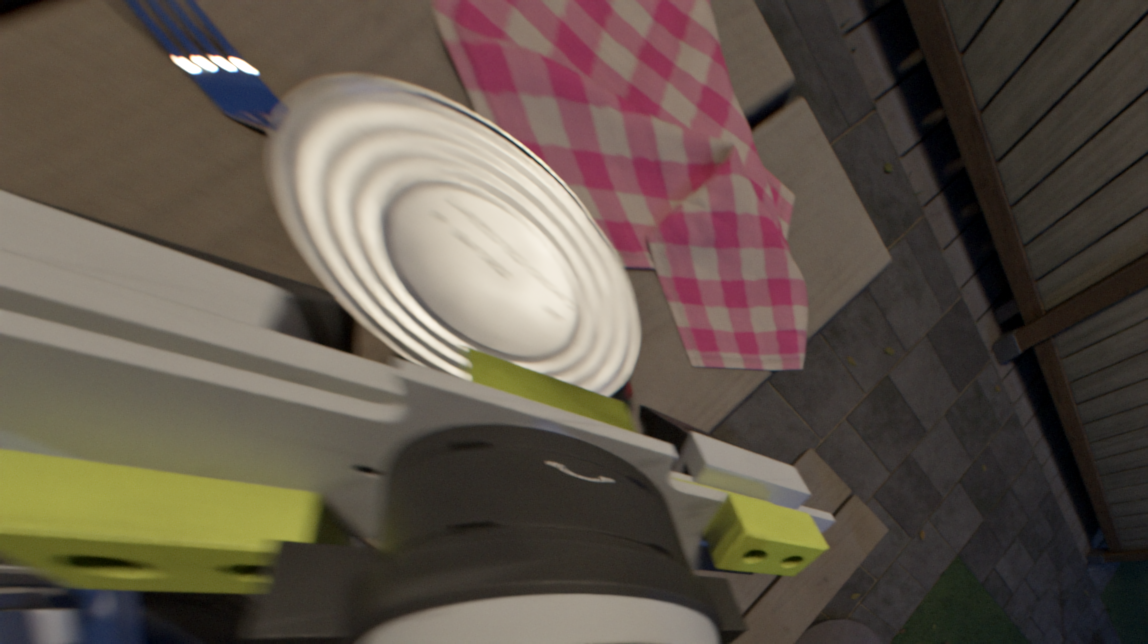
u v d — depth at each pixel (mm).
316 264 88
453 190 90
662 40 234
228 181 169
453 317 101
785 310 301
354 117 80
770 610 713
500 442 63
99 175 153
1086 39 845
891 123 1067
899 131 1085
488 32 198
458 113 85
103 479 55
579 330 112
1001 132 1014
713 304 284
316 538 68
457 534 55
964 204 1267
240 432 57
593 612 52
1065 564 2286
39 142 146
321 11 172
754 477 118
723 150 243
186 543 57
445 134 86
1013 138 1015
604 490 68
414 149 85
